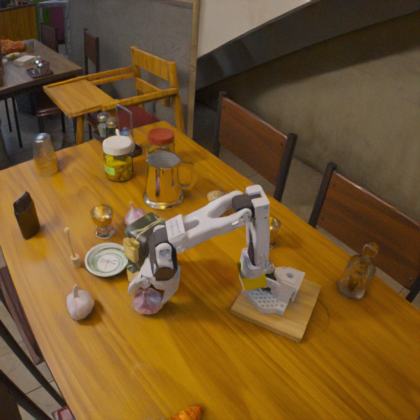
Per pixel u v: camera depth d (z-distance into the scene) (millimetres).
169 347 607
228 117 1214
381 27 1677
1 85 1607
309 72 2209
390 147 1933
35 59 1944
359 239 878
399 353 602
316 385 556
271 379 566
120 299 683
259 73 2570
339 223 914
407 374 564
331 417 506
